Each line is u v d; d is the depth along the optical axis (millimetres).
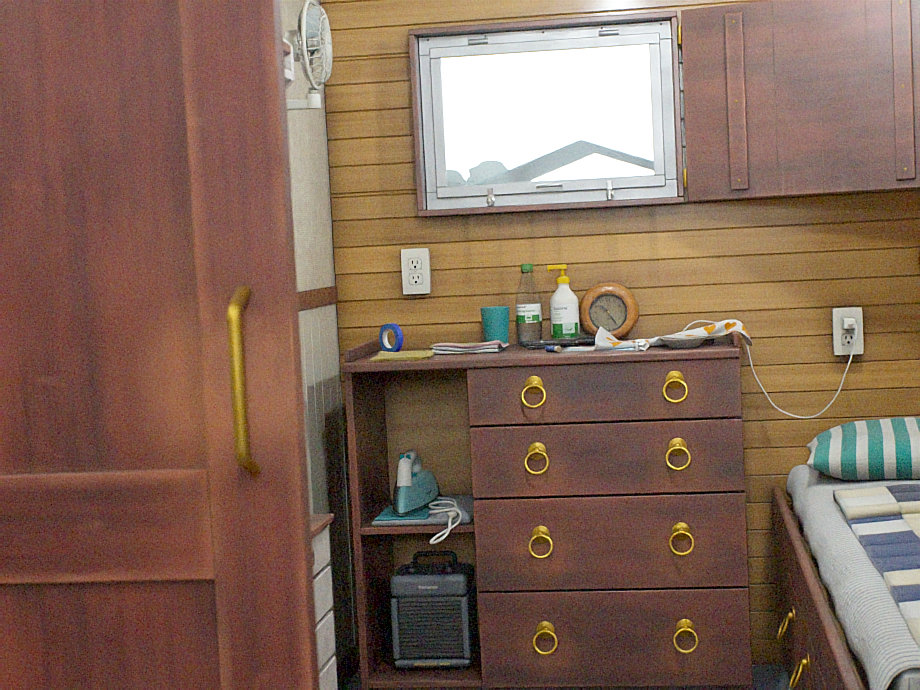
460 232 4100
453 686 3767
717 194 3898
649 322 4052
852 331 3954
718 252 4015
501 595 3715
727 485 3625
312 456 3828
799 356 4008
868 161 3721
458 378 4118
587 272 4064
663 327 4048
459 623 3856
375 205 4125
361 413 3841
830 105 3752
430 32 4005
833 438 3661
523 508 3693
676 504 3644
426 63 4070
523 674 3722
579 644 3699
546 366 3661
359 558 3775
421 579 3843
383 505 4071
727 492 3977
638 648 3681
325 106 4125
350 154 4124
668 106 3996
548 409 3668
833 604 3024
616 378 3641
